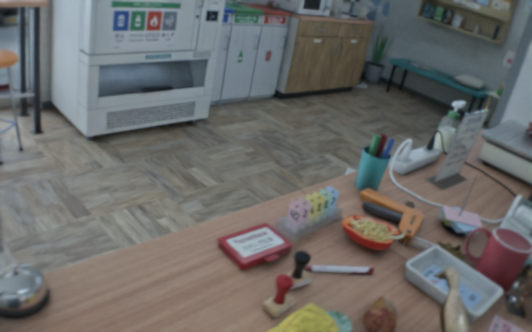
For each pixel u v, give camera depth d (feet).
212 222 2.715
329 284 2.384
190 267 2.314
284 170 10.138
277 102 14.368
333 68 15.597
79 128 9.578
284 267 2.452
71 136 9.764
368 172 3.334
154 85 10.793
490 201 3.681
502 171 4.382
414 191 3.589
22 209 7.106
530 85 5.115
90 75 8.799
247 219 2.812
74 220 7.140
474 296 2.445
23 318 1.793
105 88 9.947
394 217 3.044
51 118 10.407
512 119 5.364
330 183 3.453
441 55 17.533
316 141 12.016
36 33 8.602
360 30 15.688
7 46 15.098
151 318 1.954
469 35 16.496
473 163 4.424
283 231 2.763
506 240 2.497
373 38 19.298
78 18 8.665
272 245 2.517
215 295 2.163
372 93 17.599
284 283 2.042
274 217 2.887
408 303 2.340
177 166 9.418
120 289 2.075
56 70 10.094
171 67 11.196
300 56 14.135
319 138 12.248
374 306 2.102
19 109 10.544
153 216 7.671
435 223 3.176
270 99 14.515
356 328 2.116
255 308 2.132
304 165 10.556
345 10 15.665
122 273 2.175
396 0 18.496
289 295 2.255
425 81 18.293
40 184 7.861
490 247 2.533
